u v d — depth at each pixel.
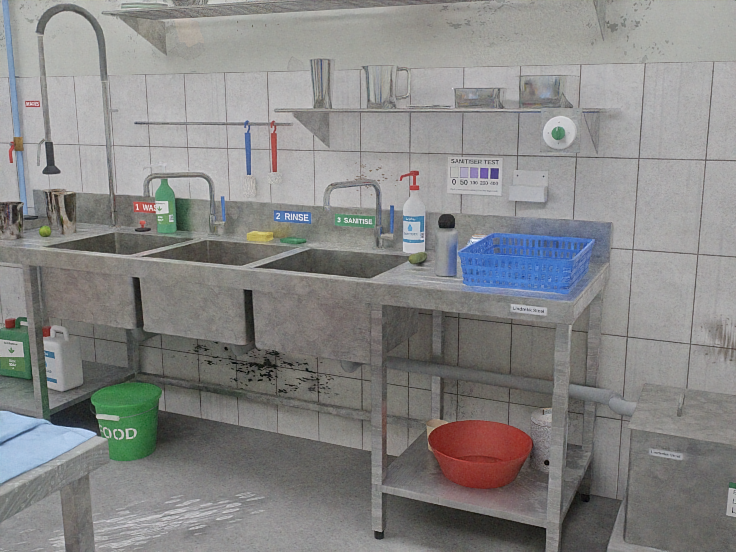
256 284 2.562
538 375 2.872
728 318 2.565
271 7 2.849
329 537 2.595
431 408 3.004
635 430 2.296
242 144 3.217
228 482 2.975
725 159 2.481
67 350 3.342
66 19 3.484
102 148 3.529
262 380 3.396
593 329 2.687
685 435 2.241
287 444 3.305
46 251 2.929
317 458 3.174
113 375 3.565
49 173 3.230
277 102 3.113
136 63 3.369
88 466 1.372
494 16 2.702
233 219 3.280
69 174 3.640
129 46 3.368
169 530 2.641
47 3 3.512
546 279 2.259
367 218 3.020
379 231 2.932
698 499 2.257
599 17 2.449
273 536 2.602
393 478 2.577
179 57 3.272
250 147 3.153
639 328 2.690
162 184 3.313
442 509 2.772
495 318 2.901
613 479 2.828
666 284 2.626
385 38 2.881
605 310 2.727
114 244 3.384
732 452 2.194
